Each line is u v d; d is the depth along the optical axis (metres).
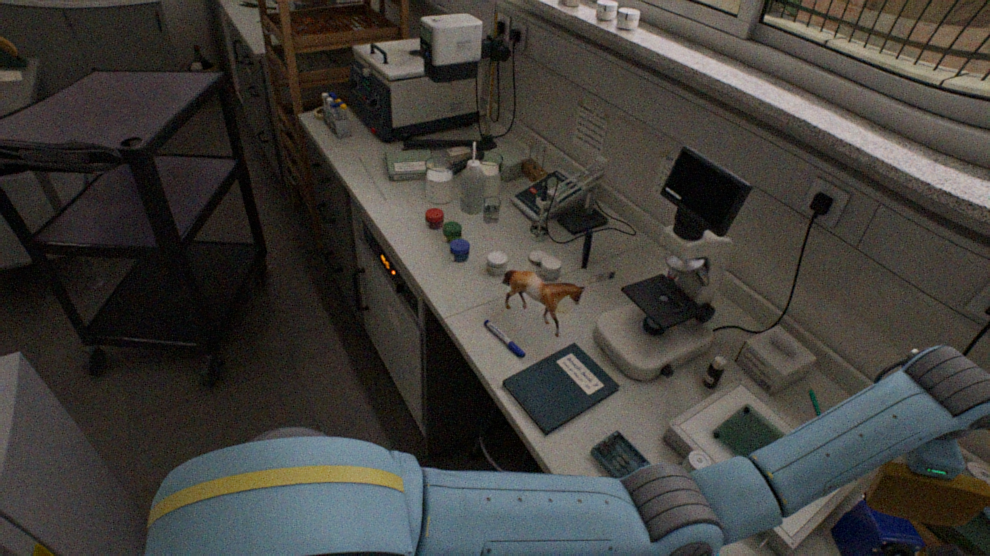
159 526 0.372
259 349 2.350
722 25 1.327
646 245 1.614
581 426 1.104
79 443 1.360
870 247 1.070
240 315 2.501
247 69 3.165
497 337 1.281
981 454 1.040
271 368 2.274
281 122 2.693
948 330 1.017
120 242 1.823
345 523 0.376
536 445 1.063
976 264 0.914
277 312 2.531
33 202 2.695
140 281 2.355
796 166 1.168
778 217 1.291
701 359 1.269
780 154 1.193
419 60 2.000
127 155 1.576
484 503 0.485
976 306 0.924
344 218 2.013
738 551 0.915
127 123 1.709
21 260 2.340
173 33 4.355
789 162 1.180
